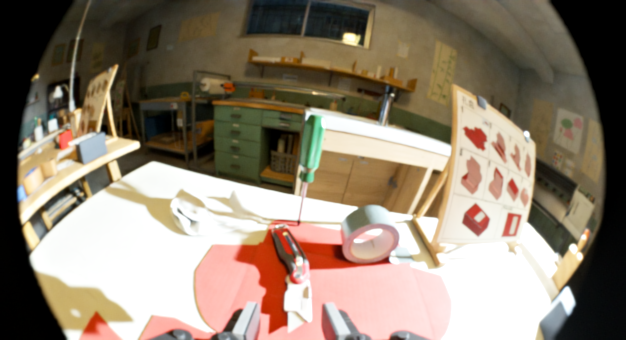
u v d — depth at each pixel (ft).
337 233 0.960
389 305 0.555
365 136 1.954
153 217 0.735
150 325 0.264
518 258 0.694
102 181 3.503
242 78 6.780
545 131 3.037
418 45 5.344
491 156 0.771
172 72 6.683
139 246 0.536
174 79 6.857
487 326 0.318
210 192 1.103
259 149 5.209
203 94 7.173
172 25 5.419
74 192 1.715
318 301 0.565
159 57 6.251
